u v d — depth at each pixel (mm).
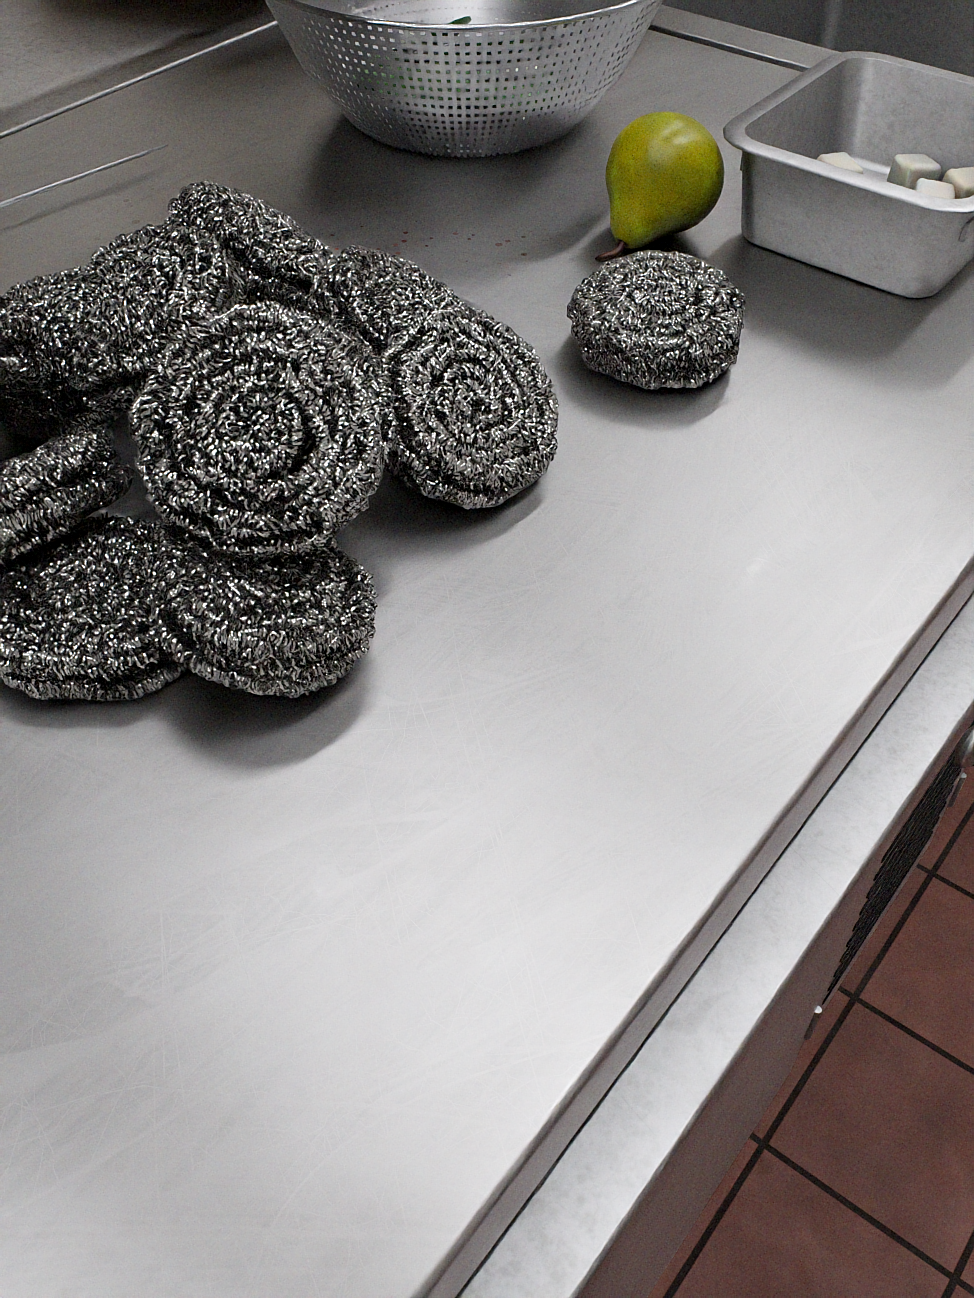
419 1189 355
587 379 640
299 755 466
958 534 556
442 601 524
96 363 530
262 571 472
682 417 617
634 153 698
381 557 544
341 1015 393
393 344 549
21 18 991
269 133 844
